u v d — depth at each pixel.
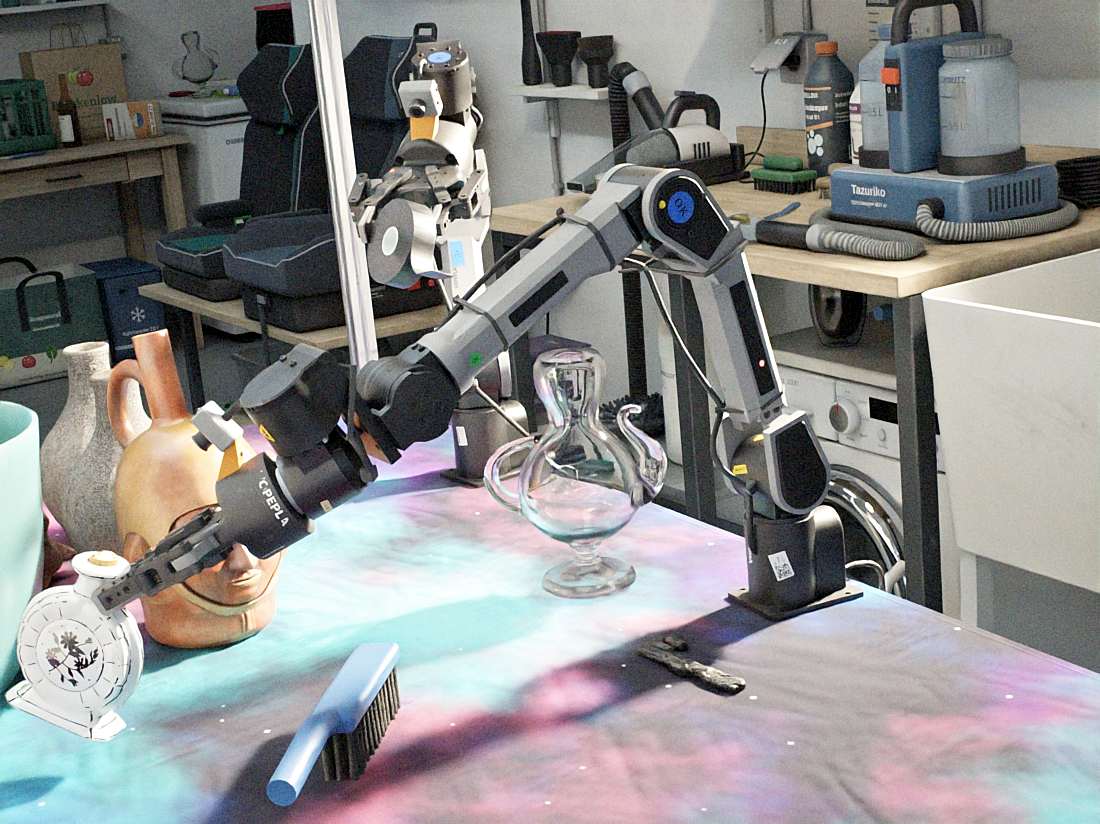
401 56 4.221
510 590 1.815
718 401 1.666
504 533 1.986
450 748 1.478
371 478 1.435
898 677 1.530
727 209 3.051
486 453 2.166
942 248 2.555
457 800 1.389
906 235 2.544
